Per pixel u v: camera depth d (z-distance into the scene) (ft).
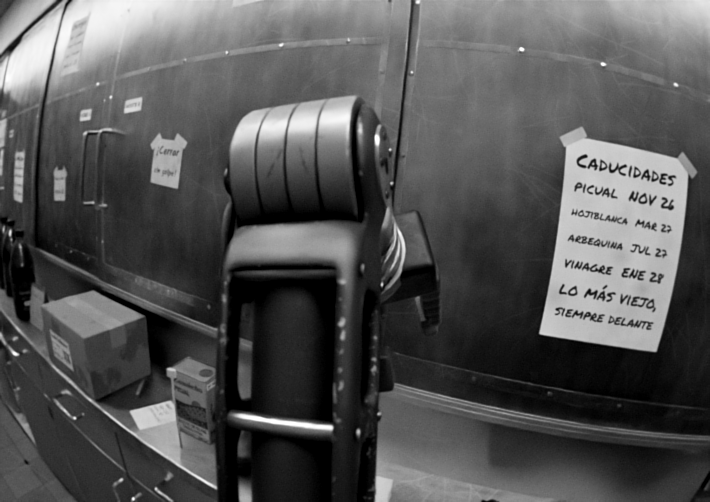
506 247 1.827
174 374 2.008
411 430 2.217
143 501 2.465
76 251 3.319
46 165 3.468
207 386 2.157
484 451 2.059
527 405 1.891
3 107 4.328
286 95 2.103
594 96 1.532
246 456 1.982
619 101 1.484
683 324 1.496
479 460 2.079
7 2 3.930
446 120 1.837
